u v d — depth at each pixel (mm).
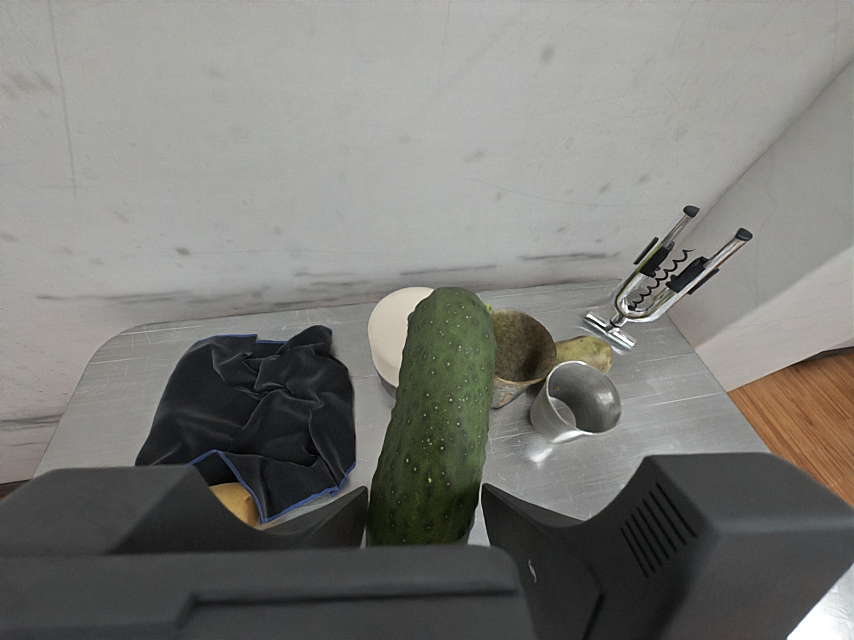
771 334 504
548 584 71
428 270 445
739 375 713
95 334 427
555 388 355
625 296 380
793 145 356
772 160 375
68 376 493
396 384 301
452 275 463
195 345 366
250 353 367
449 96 268
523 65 259
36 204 278
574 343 367
